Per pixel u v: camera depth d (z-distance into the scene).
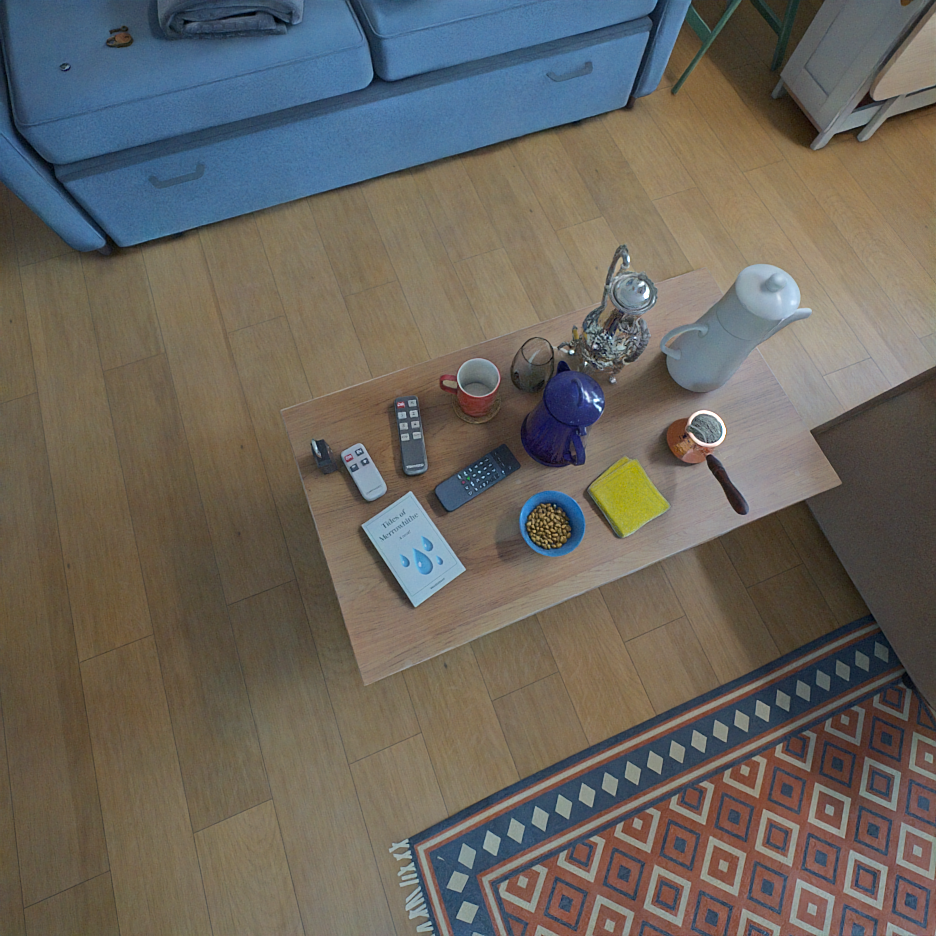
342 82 1.275
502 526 0.884
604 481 0.903
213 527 1.292
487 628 0.832
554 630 1.238
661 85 1.817
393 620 0.832
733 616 1.259
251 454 1.354
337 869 1.078
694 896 1.074
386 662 0.812
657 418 0.955
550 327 1.009
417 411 0.926
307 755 1.142
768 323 0.746
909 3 1.322
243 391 1.410
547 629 1.238
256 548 1.279
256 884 1.066
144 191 1.342
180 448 1.354
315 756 1.142
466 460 0.919
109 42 1.172
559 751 1.158
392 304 1.508
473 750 1.154
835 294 1.561
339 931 1.046
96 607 1.226
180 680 1.182
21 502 1.299
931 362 1.497
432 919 1.050
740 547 1.313
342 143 1.430
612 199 1.652
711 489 0.915
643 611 1.257
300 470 0.905
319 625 1.227
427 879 1.070
